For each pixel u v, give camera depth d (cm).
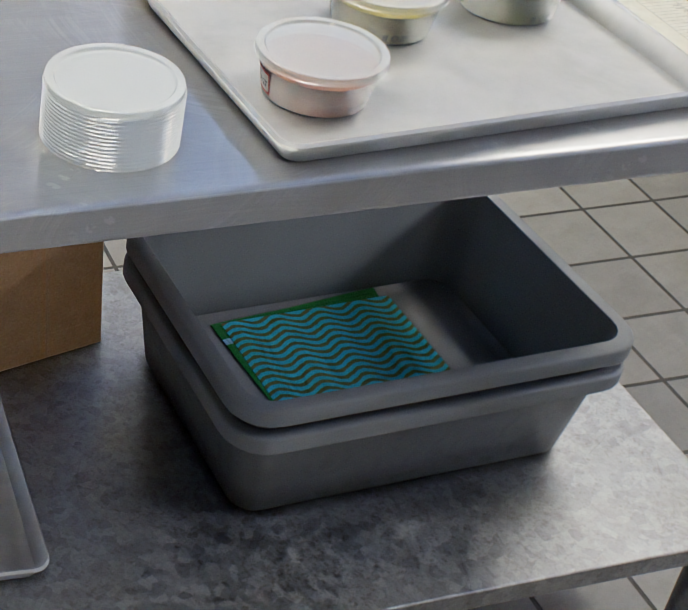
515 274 200.0
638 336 255.6
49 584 170.2
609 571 178.6
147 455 188.3
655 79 143.9
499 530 181.5
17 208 119.9
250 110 130.2
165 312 183.2
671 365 249.7
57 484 183.2
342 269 208.4
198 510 181.1
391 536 179.6
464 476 188.8
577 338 189.4
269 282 205.3
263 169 126.9
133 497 182.2
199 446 188.0
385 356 199.6
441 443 183.1
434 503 184.6
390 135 128.2
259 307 206.4
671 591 208.6
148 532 177.6
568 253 274.6
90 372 200.7
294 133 131.4
